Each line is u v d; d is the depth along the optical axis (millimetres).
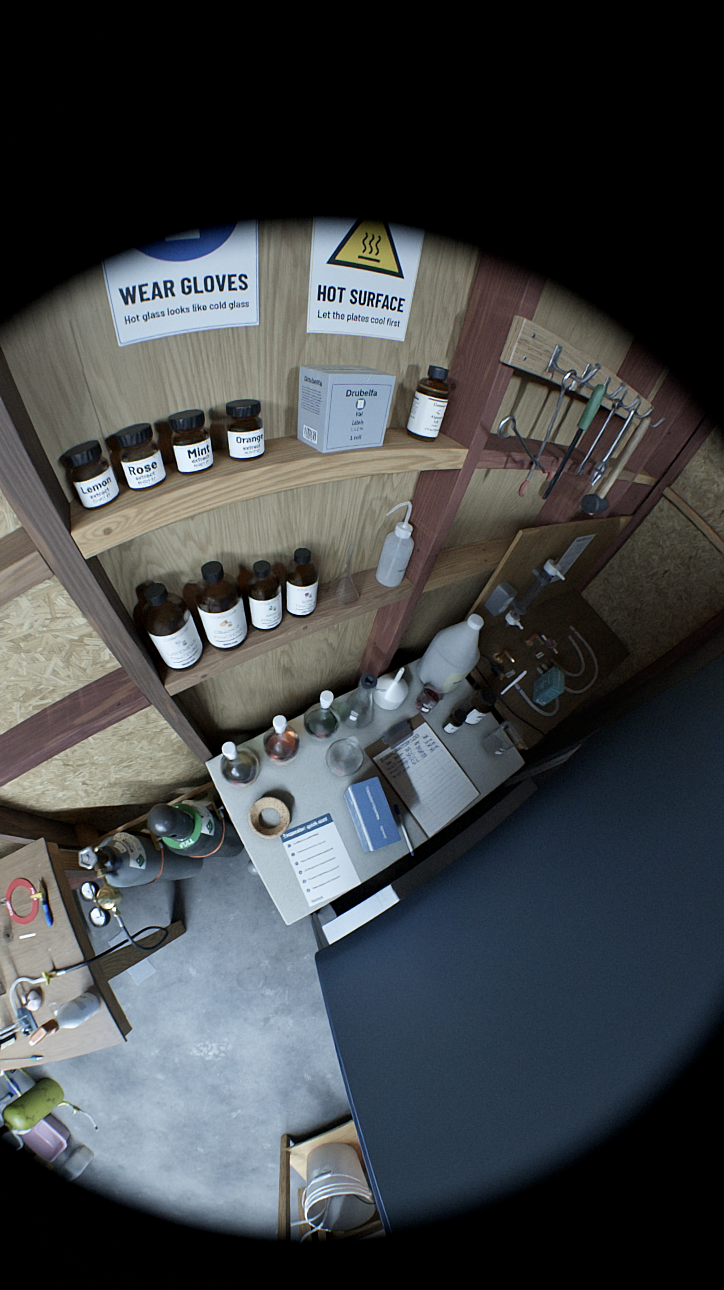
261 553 512
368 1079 246
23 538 249
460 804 890
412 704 1012
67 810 887
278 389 279
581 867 404
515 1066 168
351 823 861
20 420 148
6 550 242
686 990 111
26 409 165
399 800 891
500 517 720
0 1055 454
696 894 176
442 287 184
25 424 160
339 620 654
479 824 1481
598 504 534
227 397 265
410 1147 136
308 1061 1178
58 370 152
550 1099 117
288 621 612
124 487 282
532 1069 154
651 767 480
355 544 599
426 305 208
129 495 273
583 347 270
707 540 675
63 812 883
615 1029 135
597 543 956
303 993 1331
